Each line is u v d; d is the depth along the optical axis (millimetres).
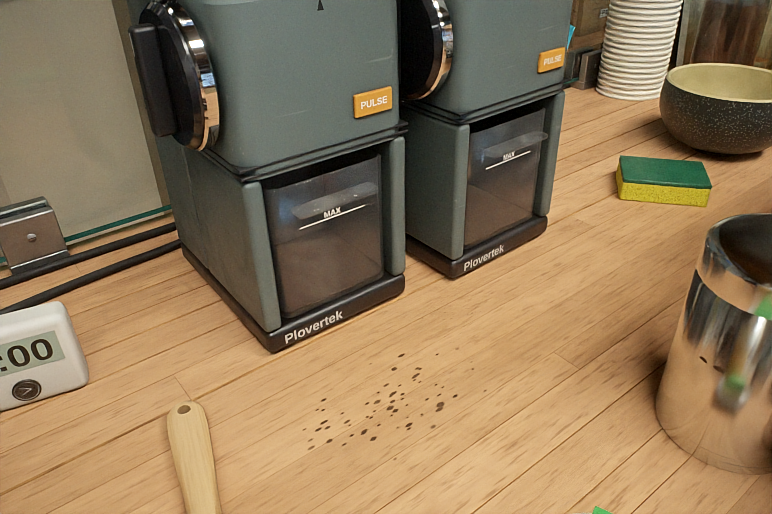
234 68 314
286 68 330
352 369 407
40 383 379
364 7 344
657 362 406
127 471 341
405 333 437
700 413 326
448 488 328
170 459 347
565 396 382
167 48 318
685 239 536
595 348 419
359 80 362
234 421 370
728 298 292
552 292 474
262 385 396
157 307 469
